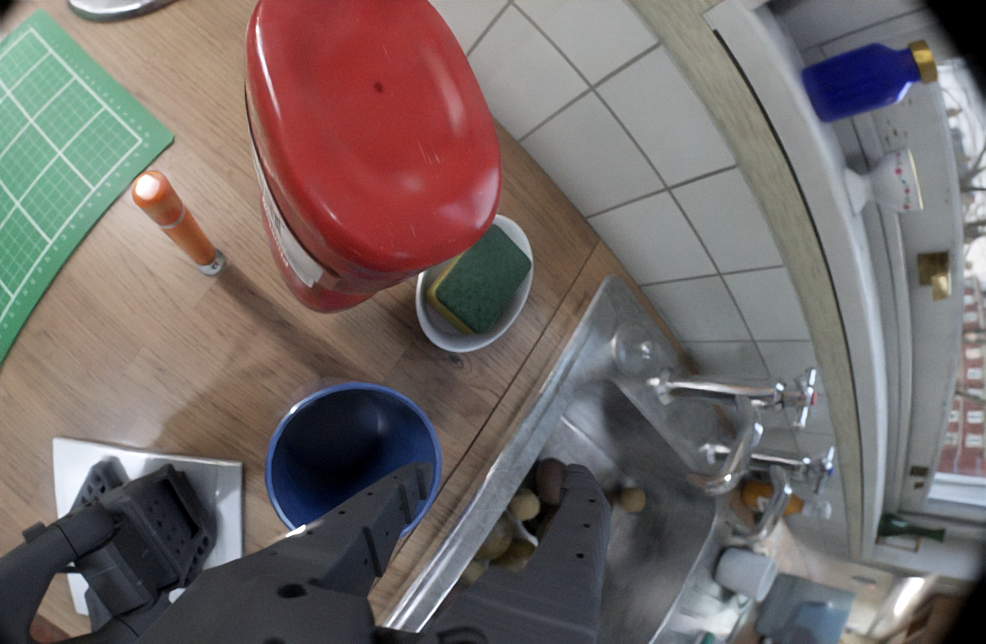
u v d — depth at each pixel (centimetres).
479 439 32.8
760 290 31.1
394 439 25.0
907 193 16.5
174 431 21.9
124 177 19.8
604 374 39.6
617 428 51.3
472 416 32.5
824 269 25.0
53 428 17.4
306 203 6.1
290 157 5.9
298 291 14.8
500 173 7.8
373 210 6.5
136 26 18.8
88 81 17.3
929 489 43.9
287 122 5.7
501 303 29.7
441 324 30.6
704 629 56.0
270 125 5.7
